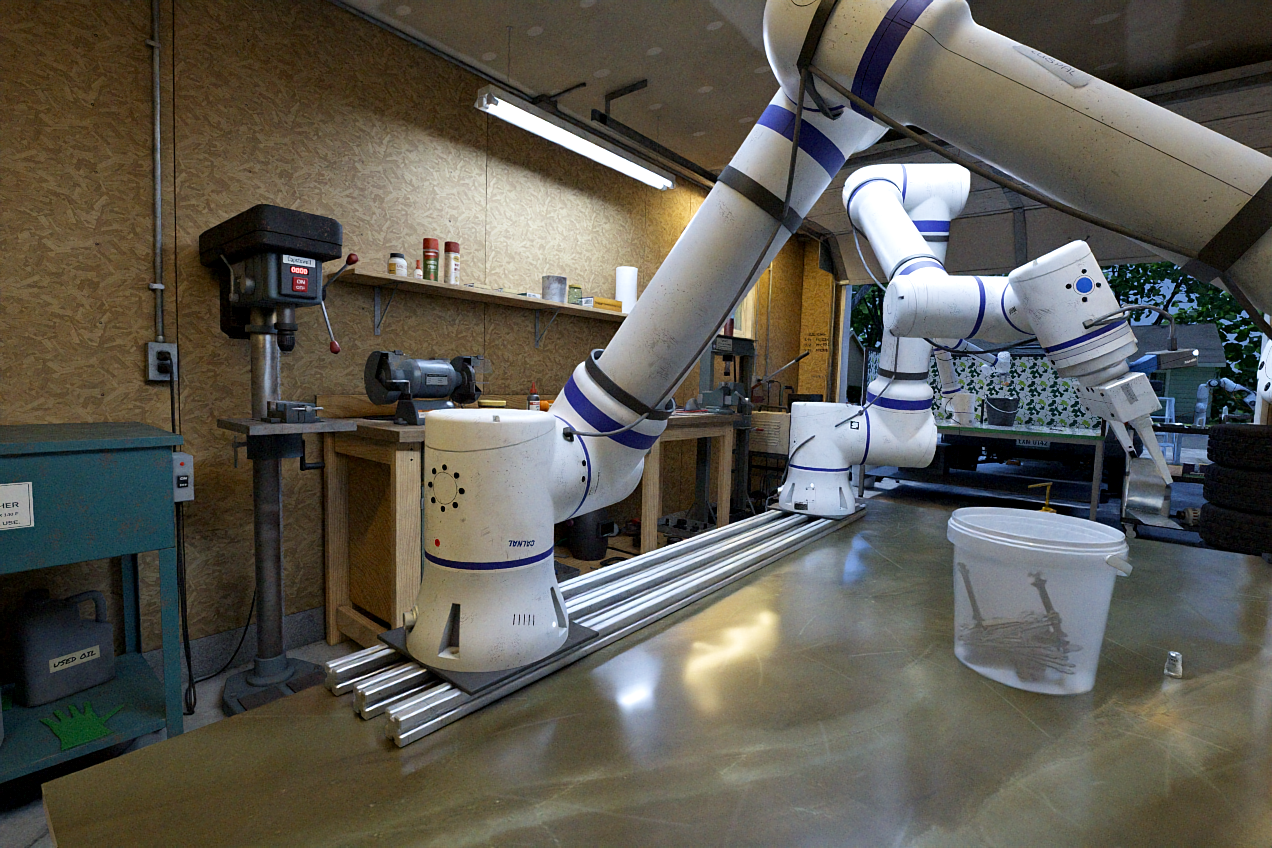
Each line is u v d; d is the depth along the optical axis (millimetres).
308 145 2155
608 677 709
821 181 692
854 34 503
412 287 2401
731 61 2535
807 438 1507
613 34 2362
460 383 2246
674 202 3925
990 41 471
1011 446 6165
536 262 3041
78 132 1669
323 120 2189
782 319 5303
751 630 858
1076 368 783
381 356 2076
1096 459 4515
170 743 552
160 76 1805
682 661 756
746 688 693
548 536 709
